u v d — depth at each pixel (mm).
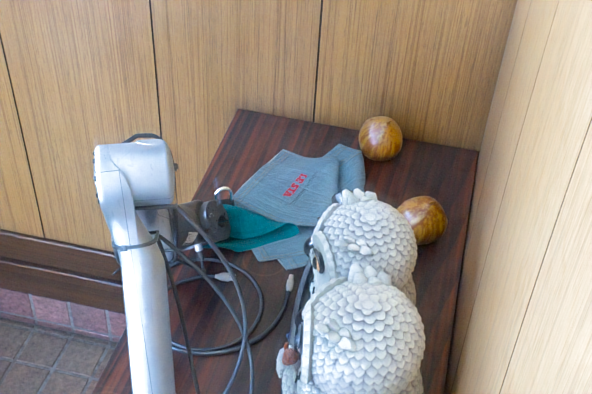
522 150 789
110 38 1677
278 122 1676
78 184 1962
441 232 1406
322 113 1666
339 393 940
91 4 1638
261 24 1572
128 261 886
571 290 410
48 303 2245
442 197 1528
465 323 1090
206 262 1390
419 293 1357
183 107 1742
